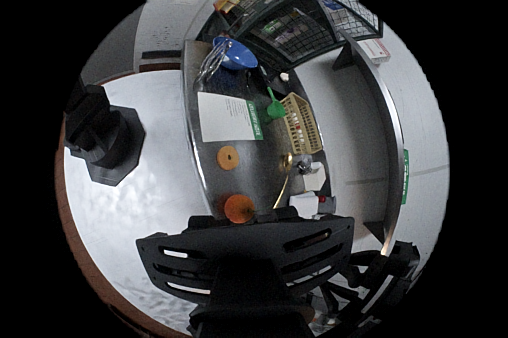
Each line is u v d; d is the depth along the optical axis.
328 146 0.614
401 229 0.221
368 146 0.419
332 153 0.606
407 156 0.160
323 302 0.768
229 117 0.301
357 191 0.520
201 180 0.239
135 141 0.174
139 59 0.375
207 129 0.255
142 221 0.173
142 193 0.186
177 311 0.121
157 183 0.216
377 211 0.409
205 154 0.249
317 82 0.517
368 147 0.420
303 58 0.464
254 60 0.329
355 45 0.125
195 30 0.433
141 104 0.180
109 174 0.120
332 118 0.542
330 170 0.642
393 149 0.244
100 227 0.074
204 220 0.085
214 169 0.260
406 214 0.206
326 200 0.560
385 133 0.303
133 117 0.164
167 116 0.238
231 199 0.242
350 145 0.506
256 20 0.185
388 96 0.141
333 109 0.517
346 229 0.051
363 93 0.336
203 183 0.240
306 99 0.585
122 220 0.133
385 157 0.342
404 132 0.196
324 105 0.549
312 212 0.464
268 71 0.440
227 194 0.275
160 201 0.215
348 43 0.157
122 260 0.093
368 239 0.449
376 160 0.394
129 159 0.163
